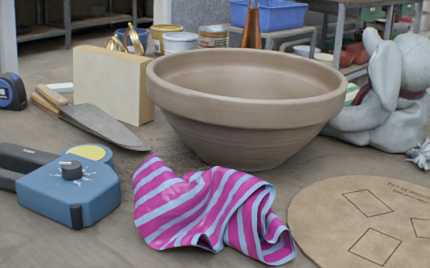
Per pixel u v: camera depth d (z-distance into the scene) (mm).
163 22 3040
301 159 687
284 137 566
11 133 726
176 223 476
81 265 438
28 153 587
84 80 831
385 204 563
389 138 700
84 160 571
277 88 759
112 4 6267
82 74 830
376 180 624
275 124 534
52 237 477
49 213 502
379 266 448
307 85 724
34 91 932
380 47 616
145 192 479
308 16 4532
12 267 425
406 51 639
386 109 631
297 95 734
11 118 788
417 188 605
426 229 511
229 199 480
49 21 5493
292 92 742
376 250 473
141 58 759
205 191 473
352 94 951
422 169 670
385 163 685
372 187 605
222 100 526
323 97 548
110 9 6174
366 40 736
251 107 523
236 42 3690
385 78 620
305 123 547
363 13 3470
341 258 461
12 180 537
